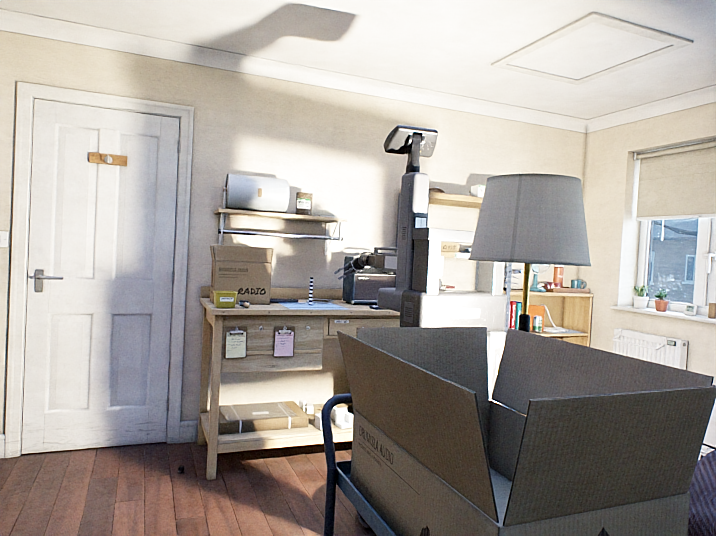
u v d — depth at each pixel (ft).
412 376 2.462
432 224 12.652
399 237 7.240
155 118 10.221
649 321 12.357
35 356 9.621
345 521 7.859
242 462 9.806
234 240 10.890
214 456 9.013
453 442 2.239
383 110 12.040
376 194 12.062
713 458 2.993
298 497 8.541
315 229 11.544
